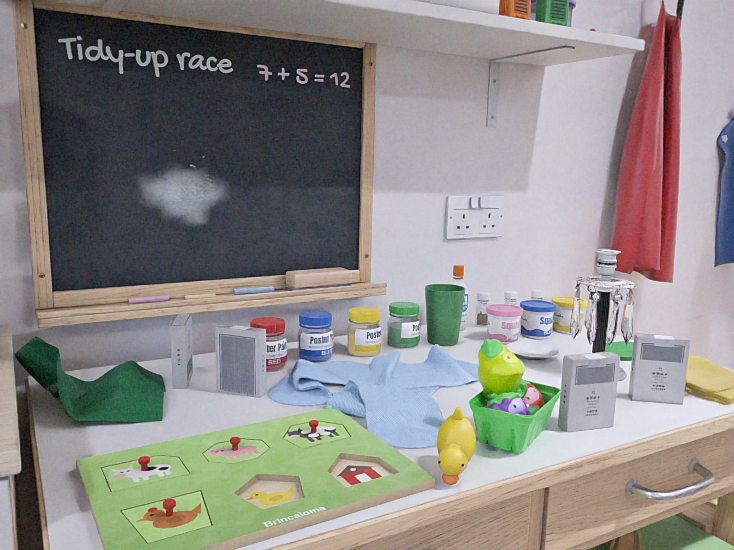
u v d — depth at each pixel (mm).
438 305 1102
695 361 1003
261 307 1112
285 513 561
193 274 1033
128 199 965
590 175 1458
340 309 1191
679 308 1709
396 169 1200
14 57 871
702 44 1574
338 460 676
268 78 1040
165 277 1012
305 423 754
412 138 1206
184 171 998
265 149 1057
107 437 729
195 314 1056
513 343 1111
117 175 951
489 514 691
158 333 1031
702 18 1557
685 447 856
